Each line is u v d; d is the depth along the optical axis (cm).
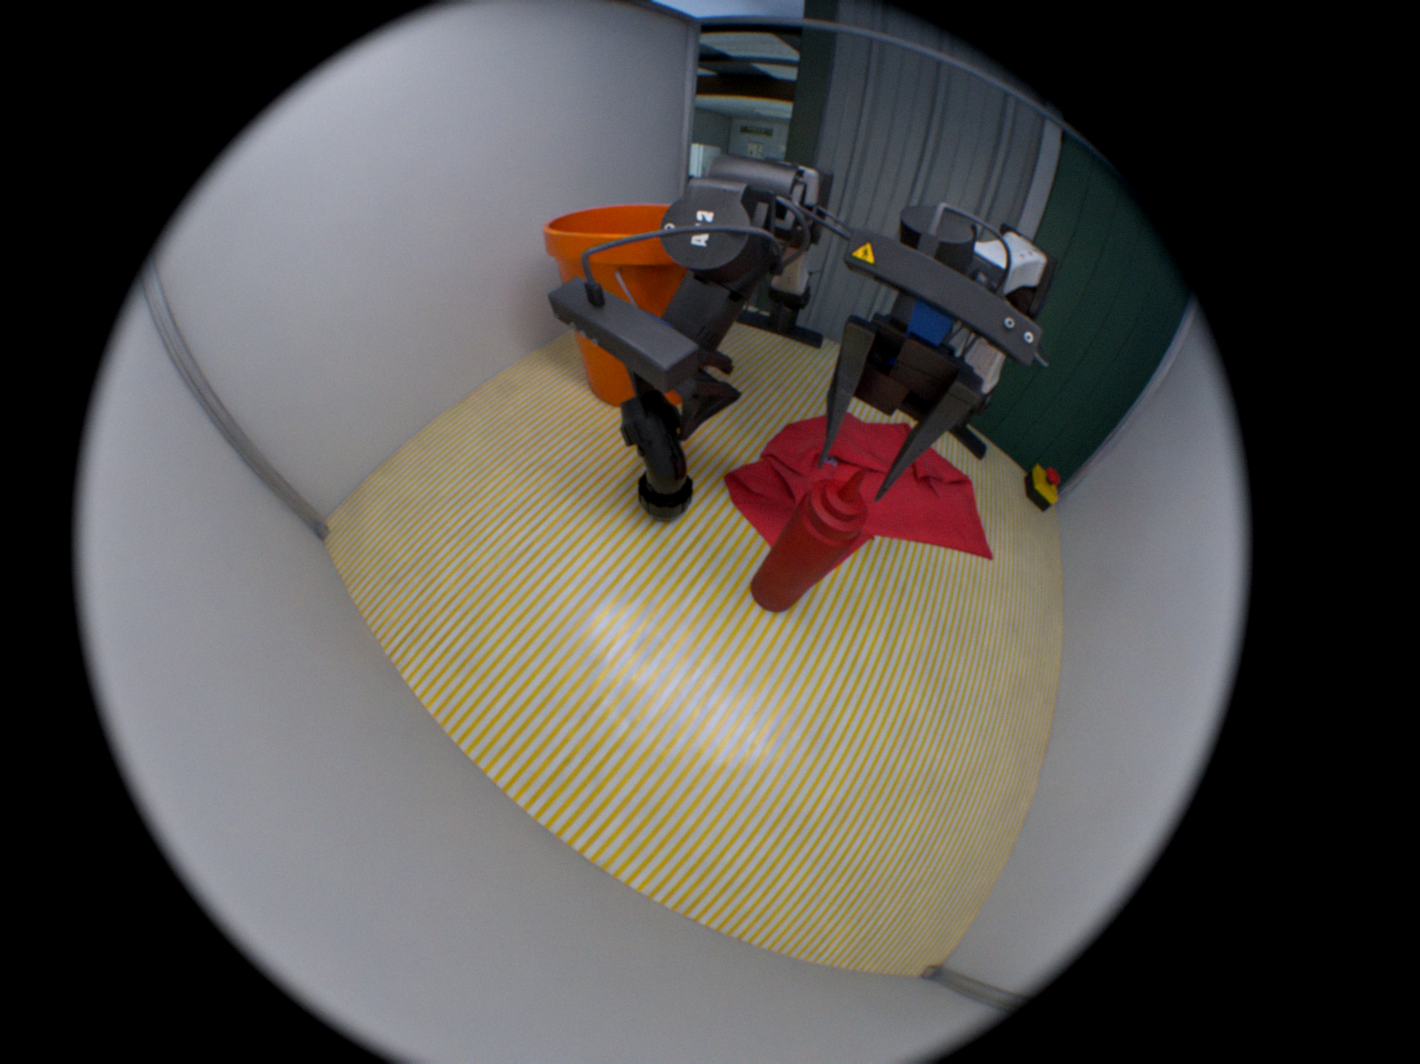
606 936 13.7
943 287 12.1
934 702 32.4
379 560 38.7
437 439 49.5
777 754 30.5
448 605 36.6
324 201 14.2
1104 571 29.2
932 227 10.9
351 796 10.9
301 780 8.4
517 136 26.2
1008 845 20.2
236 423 20.9
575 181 40.2
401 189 21.5
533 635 35.7
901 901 20.0
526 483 45.3
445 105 14.3
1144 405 18.8
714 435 50.8
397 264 29.7
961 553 42.8
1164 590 13.0
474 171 27.1
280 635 15.4
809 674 34.6
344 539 39.9
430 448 48.5
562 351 61.5
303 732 11.3
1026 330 10.1
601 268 31.2
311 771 9.6
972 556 42.7
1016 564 42.3
